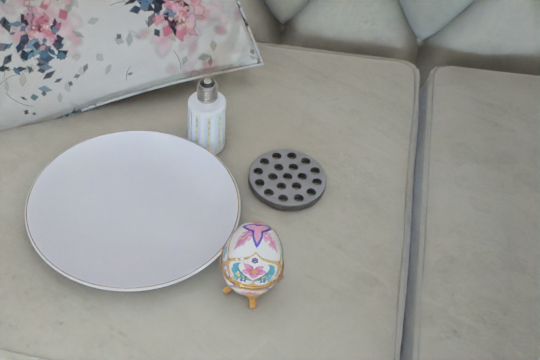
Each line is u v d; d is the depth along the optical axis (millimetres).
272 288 917
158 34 1053
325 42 1239
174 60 1067
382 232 966
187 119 1105
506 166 1017
